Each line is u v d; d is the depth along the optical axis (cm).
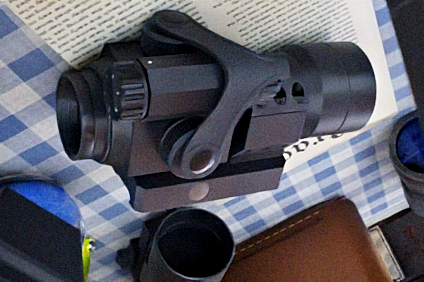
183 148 29.5
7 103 32.9
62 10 29.2
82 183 41.4
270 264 56.5
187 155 29.5
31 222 7.7
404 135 49.7
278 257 56.5
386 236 185.8
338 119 35.5
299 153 48.6
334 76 34.8
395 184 60.7
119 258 50.5
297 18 35.8
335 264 54.9
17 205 7.6
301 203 56.2
